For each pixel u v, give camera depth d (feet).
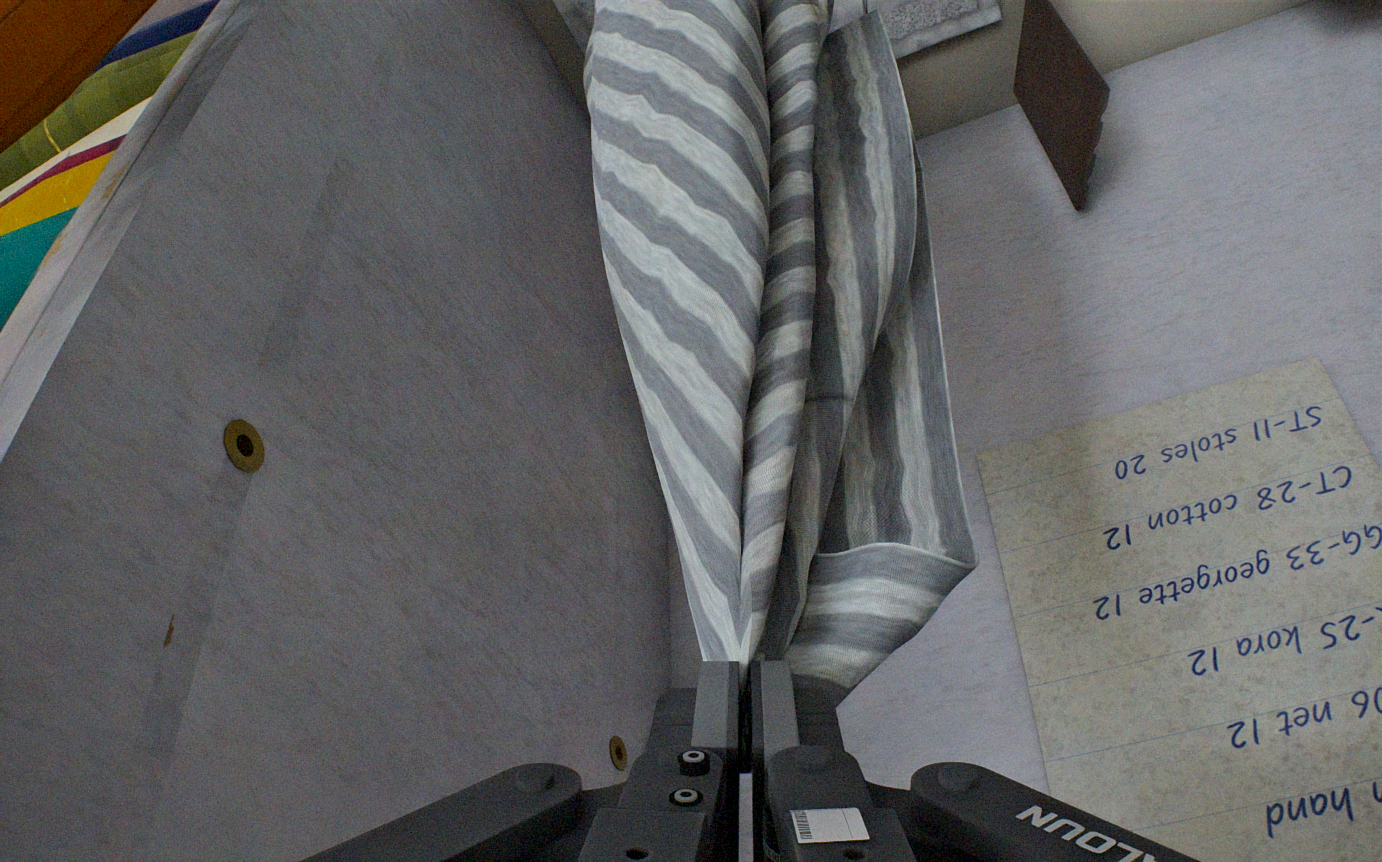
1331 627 1.057
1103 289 1.506
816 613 0.652
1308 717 1.012
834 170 0.925
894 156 0.936
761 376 0.692
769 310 0.728
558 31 1.735
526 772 0.412
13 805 0.482
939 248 1.717
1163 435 1.304
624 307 0.760
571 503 1.283
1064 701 1.149
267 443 0.774
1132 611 1.178
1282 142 1.525
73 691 0.541
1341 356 1.257
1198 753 1.044
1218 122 1.614
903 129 0.960
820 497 0.691
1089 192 1.645
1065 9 1.721
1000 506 1.351
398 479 0.935
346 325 0.928
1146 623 1.161
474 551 1.025
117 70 1.233
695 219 0.723
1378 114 1.472
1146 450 1.302
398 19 1.219
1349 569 1.085
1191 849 0.987
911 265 0.918
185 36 1.232
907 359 0.851
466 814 0.386
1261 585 1.124
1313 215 1.413
